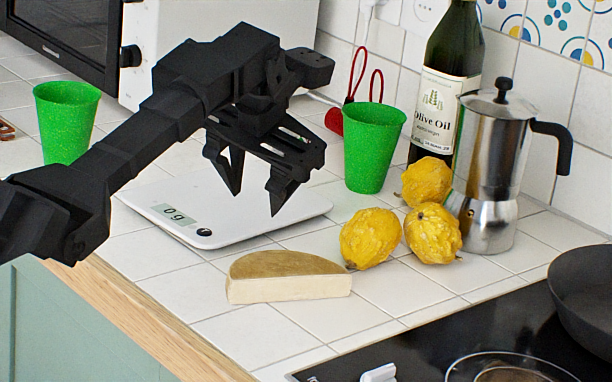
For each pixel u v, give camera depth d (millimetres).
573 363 1203
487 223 1400
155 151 1022
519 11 1543
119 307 1253
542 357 1207
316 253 1376
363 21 1768
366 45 1773
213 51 1097
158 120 1036
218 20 1655
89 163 994
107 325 1332
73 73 1774
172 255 1333
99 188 959
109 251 1325
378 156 1512
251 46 1105
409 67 1713
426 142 1564
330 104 1835
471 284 1348
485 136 1362
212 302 1247
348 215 1480
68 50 1780
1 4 1907
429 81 1537
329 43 1835
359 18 1774
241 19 1682
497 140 1360
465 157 1387
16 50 1914
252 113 1172
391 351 1186
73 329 1414
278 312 1244
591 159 1500
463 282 1350
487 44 1595
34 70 1837
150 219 1410
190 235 1343
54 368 1472
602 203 1500
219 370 1132
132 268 1295
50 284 1420
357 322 1242
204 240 1335
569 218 1541
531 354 1210
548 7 1507
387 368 1095
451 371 1164
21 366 1544
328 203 1463
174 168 1554
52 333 1458
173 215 1384
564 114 1520
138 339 1236
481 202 1399
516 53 1562
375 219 1323
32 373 1523
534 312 1292
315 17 1776
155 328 1205
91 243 937
